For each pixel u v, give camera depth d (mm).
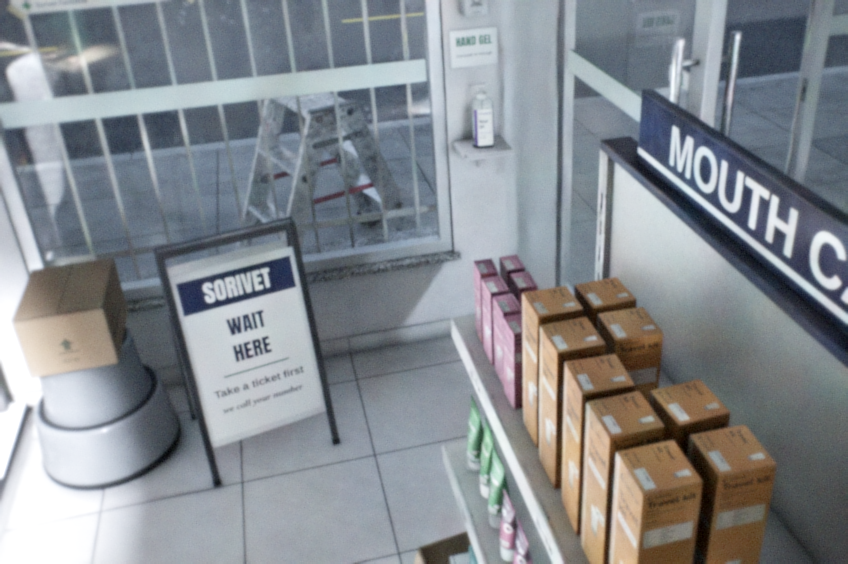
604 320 1008
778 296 907
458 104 2790
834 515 894
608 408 863
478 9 2611
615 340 971
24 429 2696
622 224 1333
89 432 2443
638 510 771
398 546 2301
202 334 2418
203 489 2521
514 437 1142
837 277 831
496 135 2874
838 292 833
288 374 2557
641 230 1265
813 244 861
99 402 2455
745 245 989
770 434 995
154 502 2480
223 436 2507
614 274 1399
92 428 2453
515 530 1257
